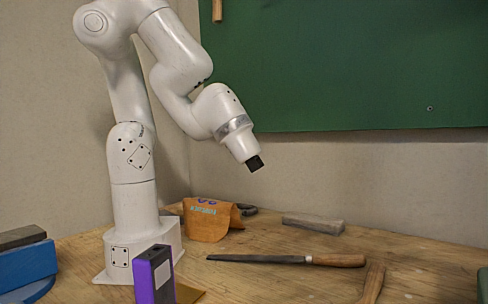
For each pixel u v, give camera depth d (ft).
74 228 2.465
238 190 3.003
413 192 1.937
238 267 1.635
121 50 1.593
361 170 2.148
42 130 2.258
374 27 1.880
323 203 2.385
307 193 2.473
